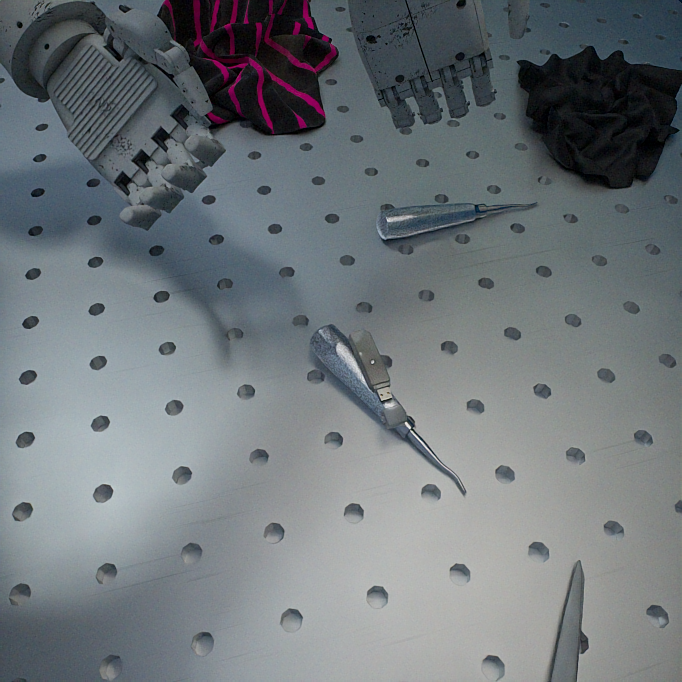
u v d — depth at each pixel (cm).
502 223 51.9
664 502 37.5
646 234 51.1
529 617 33.7
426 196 53.9
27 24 37.7
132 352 44.3
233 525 36.9
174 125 39.8
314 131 59.5
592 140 56.5
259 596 34.5
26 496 37.9
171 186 37.9
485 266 49.0
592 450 39.6
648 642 32.9
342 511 37.3
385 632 33.3
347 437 40.3
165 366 43.6
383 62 38.1
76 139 40.3
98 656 32.6
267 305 46.8
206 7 65.2
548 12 73.3
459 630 33.3
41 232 52.7
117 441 40.1
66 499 37.8
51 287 48.0
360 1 34.7
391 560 35.6
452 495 37.9
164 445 40.0
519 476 38.6
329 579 35.0
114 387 42.6
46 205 53.5
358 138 59.4
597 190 54.3
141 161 41.1
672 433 40.2
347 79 64.7
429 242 50.6
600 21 72.9
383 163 56.6
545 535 36.4
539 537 36.3
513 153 57.4
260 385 42.6
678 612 33.7
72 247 50.5
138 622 33.6
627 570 35.1
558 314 46.1
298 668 32.3
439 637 33.1
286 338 45.0
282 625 34.7
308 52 65.5
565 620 32.9
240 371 43.3
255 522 37.0
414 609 34.0
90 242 50.8
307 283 48.0
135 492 38.1
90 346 44.6
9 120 61.0
